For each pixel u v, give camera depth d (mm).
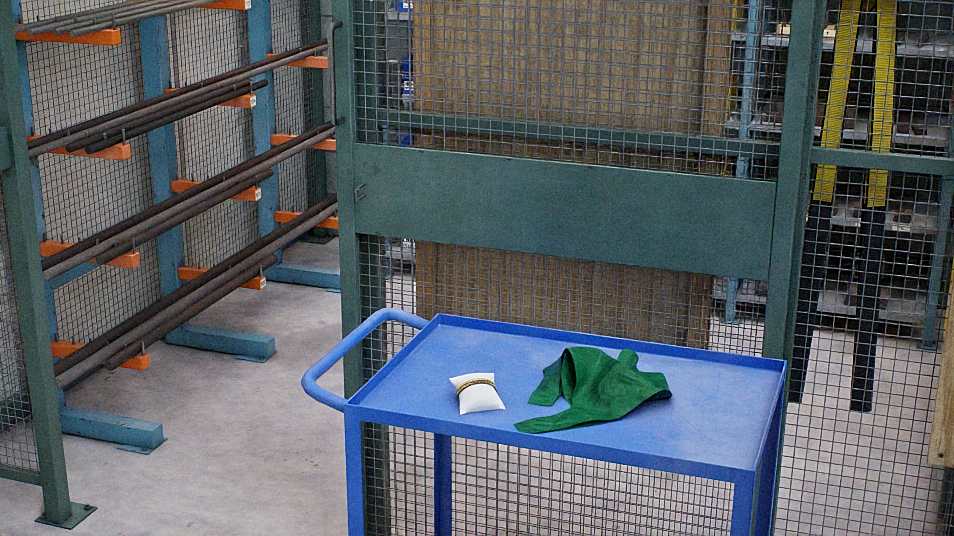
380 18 2619
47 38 3417
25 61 3516
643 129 2523
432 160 2587
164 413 3996
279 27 5247
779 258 2408
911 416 4007
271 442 3815
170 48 4494
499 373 2333
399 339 4583
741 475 1943
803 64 2277
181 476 3611
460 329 2534
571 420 2138
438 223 2629
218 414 3992
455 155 2567
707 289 2550
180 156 4508
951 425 2422
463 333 2514
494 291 2656
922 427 3934
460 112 2606
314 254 5475
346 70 2586
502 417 2160
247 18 4835
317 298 4971
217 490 3538
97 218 4200
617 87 2478
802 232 2422
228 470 3648
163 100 3990
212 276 4278
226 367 4337
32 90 3807
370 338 2797
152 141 4260
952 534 3168
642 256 2501
